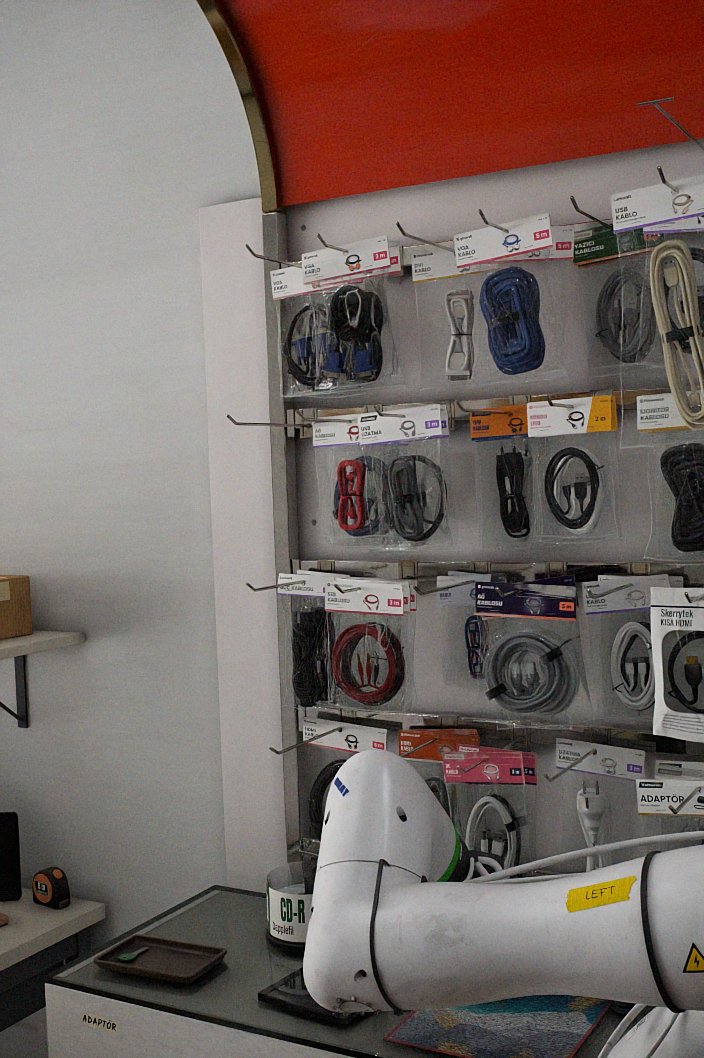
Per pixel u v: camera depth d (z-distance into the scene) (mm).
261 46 1800
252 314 1960
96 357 2153
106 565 2171
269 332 1910
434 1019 1493
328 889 1050
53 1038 1671
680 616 1466
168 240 2059
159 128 2054
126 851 2189
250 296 1960
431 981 974
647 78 1594
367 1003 1011
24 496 2259
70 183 2158
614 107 1624
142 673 2145
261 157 1884
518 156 1701
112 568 2164
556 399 1692
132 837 2180
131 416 2122
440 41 1691
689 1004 889
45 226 2193
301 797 1943
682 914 876
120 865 2199
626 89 1611
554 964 931
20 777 2310
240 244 1963
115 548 2158
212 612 2061
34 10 2176
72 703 2232
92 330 2154
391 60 1736
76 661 2221
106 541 2167
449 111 1734
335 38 1748
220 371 1998
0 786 2338
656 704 1489
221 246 1982
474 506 1788
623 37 1586
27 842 2312
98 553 2178
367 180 1821
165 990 1633
